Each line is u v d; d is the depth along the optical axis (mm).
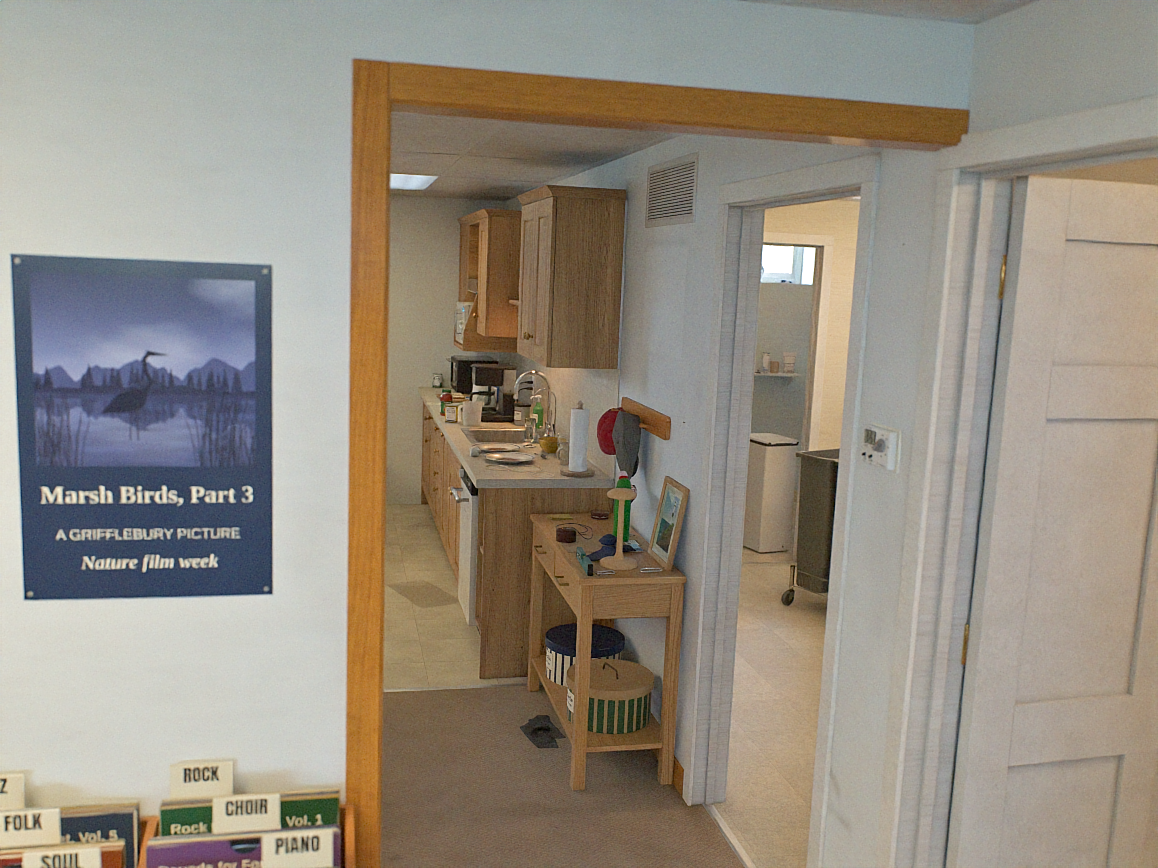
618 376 4706
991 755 2334
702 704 3677
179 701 1970
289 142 1857
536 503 4717
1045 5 1885
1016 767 2377
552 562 4189
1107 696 2410
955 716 2347
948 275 2169
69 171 1791
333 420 1949
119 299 1837
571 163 5084
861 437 2533
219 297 1871
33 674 1907
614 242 4608
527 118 1997
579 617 3705
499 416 6393
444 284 8049
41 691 1914
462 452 5299
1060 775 2416
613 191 4571
